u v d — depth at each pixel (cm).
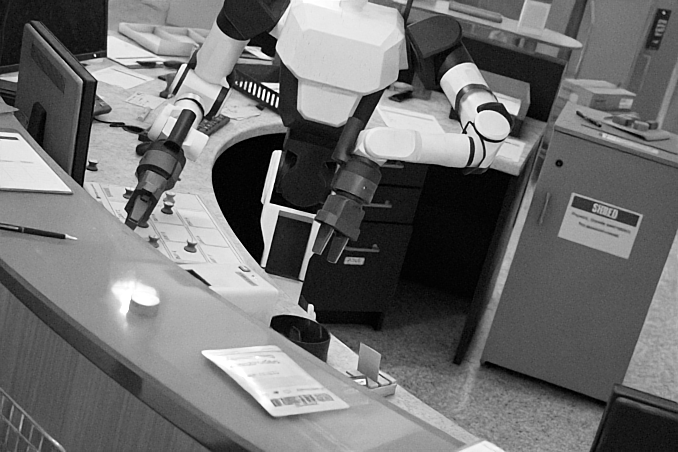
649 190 463.9
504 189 541.0
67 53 302.9
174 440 193.2
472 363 496.3
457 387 473.9
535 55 527.3
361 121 296.6
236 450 190.3
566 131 465.3
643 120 803.5
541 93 528.2
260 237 490.8
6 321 220.6
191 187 357.5
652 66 788.4
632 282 473.2
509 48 527.2
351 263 481.6
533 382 494.3
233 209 509.3
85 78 288.7
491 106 307.8
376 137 293.1
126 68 449.5
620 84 751.0
